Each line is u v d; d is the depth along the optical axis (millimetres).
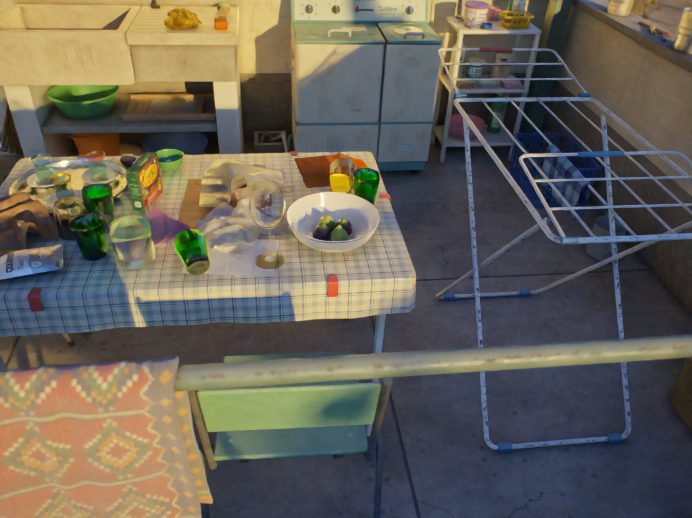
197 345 2395
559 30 3547
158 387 958
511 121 4077
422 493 1904
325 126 3362
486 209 3346
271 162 2081
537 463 2012
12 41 2875
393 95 3305
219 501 1852
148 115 3302
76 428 993
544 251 3034
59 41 2901
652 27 2969
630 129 2037
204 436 1284
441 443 2061
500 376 2326
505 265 2922
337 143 3431
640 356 1079
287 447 1488
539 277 2854
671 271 2776
